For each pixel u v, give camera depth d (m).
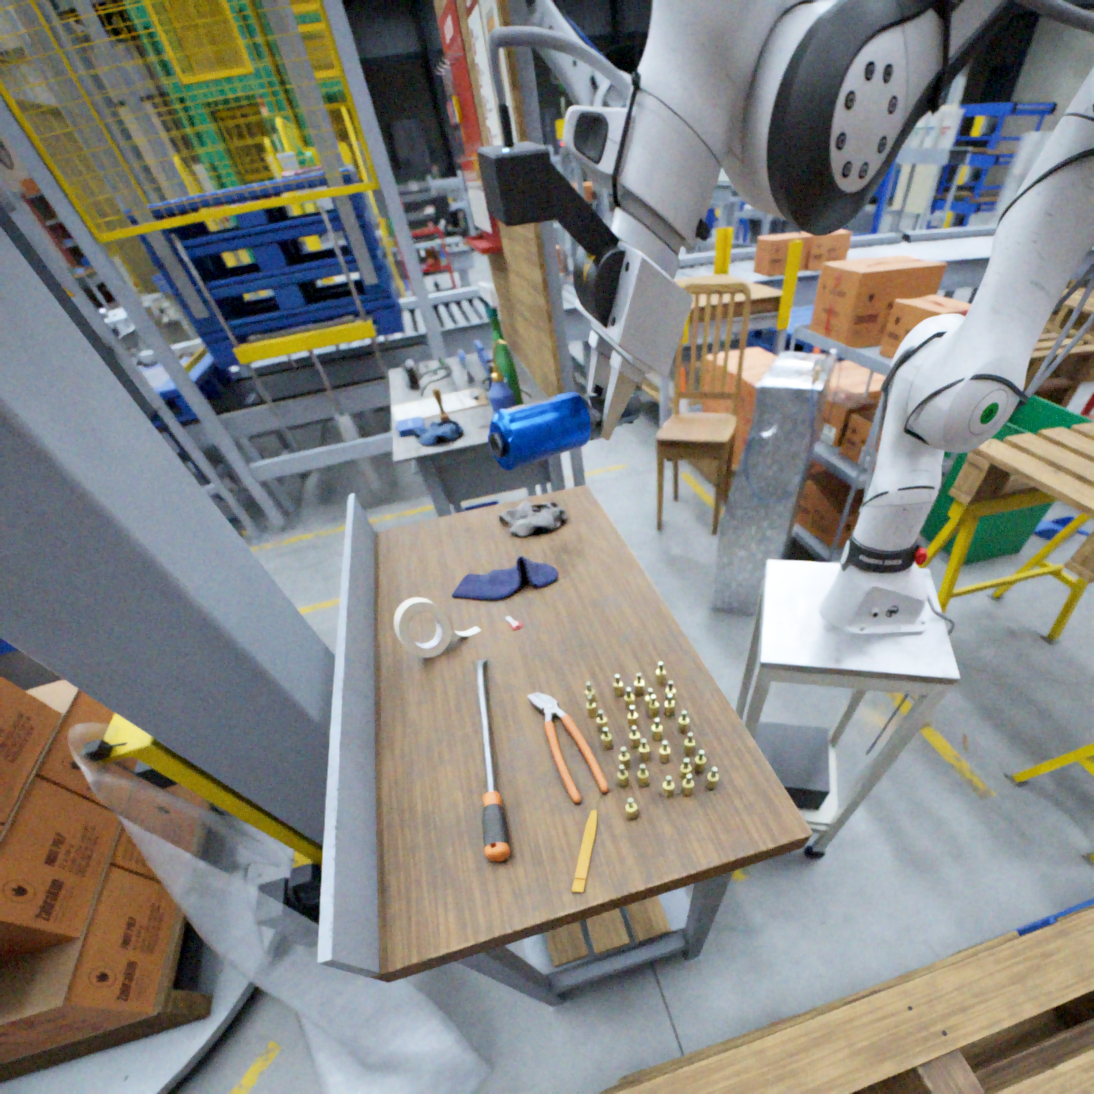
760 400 1.415
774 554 1.820
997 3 0.239
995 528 2.068
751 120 0.293
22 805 0.926
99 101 1.831
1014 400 0.479
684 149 0.292
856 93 0.249
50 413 0.466
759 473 1.593
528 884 0.510
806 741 1.265
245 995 1.247
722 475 2.231
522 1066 1.170
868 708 1.748
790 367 1.459
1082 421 1.836
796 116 0.262
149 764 0.827
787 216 0.313
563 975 1.088
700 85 0.271
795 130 0.267
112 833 1.104
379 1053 1.206
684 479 2.900
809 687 1.827
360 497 3.091
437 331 2.329
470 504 2.904
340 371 2.972
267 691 0.775
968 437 0.509
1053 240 0.405
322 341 2.269
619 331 0.354
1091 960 0.542
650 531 2.566
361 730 0.607
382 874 0.528
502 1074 1.163
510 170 0.280
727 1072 0.506
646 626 0.742
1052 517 2.427
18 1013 0.883
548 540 0.913
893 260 1.525
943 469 1.731
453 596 0.821
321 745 0.912
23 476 0.462
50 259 1.715
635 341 0.362
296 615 0.905
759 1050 0.515
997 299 0.442
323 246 4.456
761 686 0.831
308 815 1.074
